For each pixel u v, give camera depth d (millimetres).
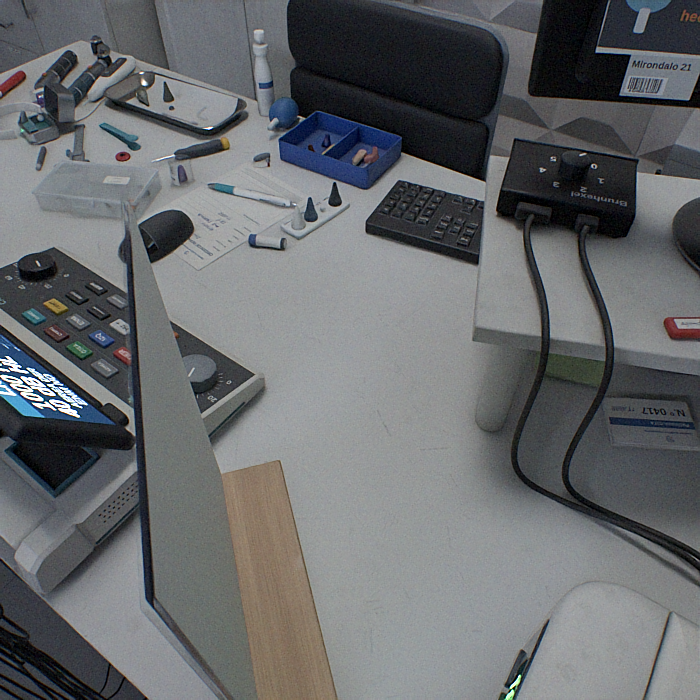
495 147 1823
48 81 1058
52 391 494
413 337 672
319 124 967
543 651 317
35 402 450
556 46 441
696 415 601
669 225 530
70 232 799
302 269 748
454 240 759
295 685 429
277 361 648
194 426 397
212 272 745
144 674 444
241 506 522
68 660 1115
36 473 496
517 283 479
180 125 972
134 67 1123
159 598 182
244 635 424
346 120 932
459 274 743
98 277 696
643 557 503
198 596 258
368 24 841
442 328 681
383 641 460
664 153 1559
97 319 638
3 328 595
